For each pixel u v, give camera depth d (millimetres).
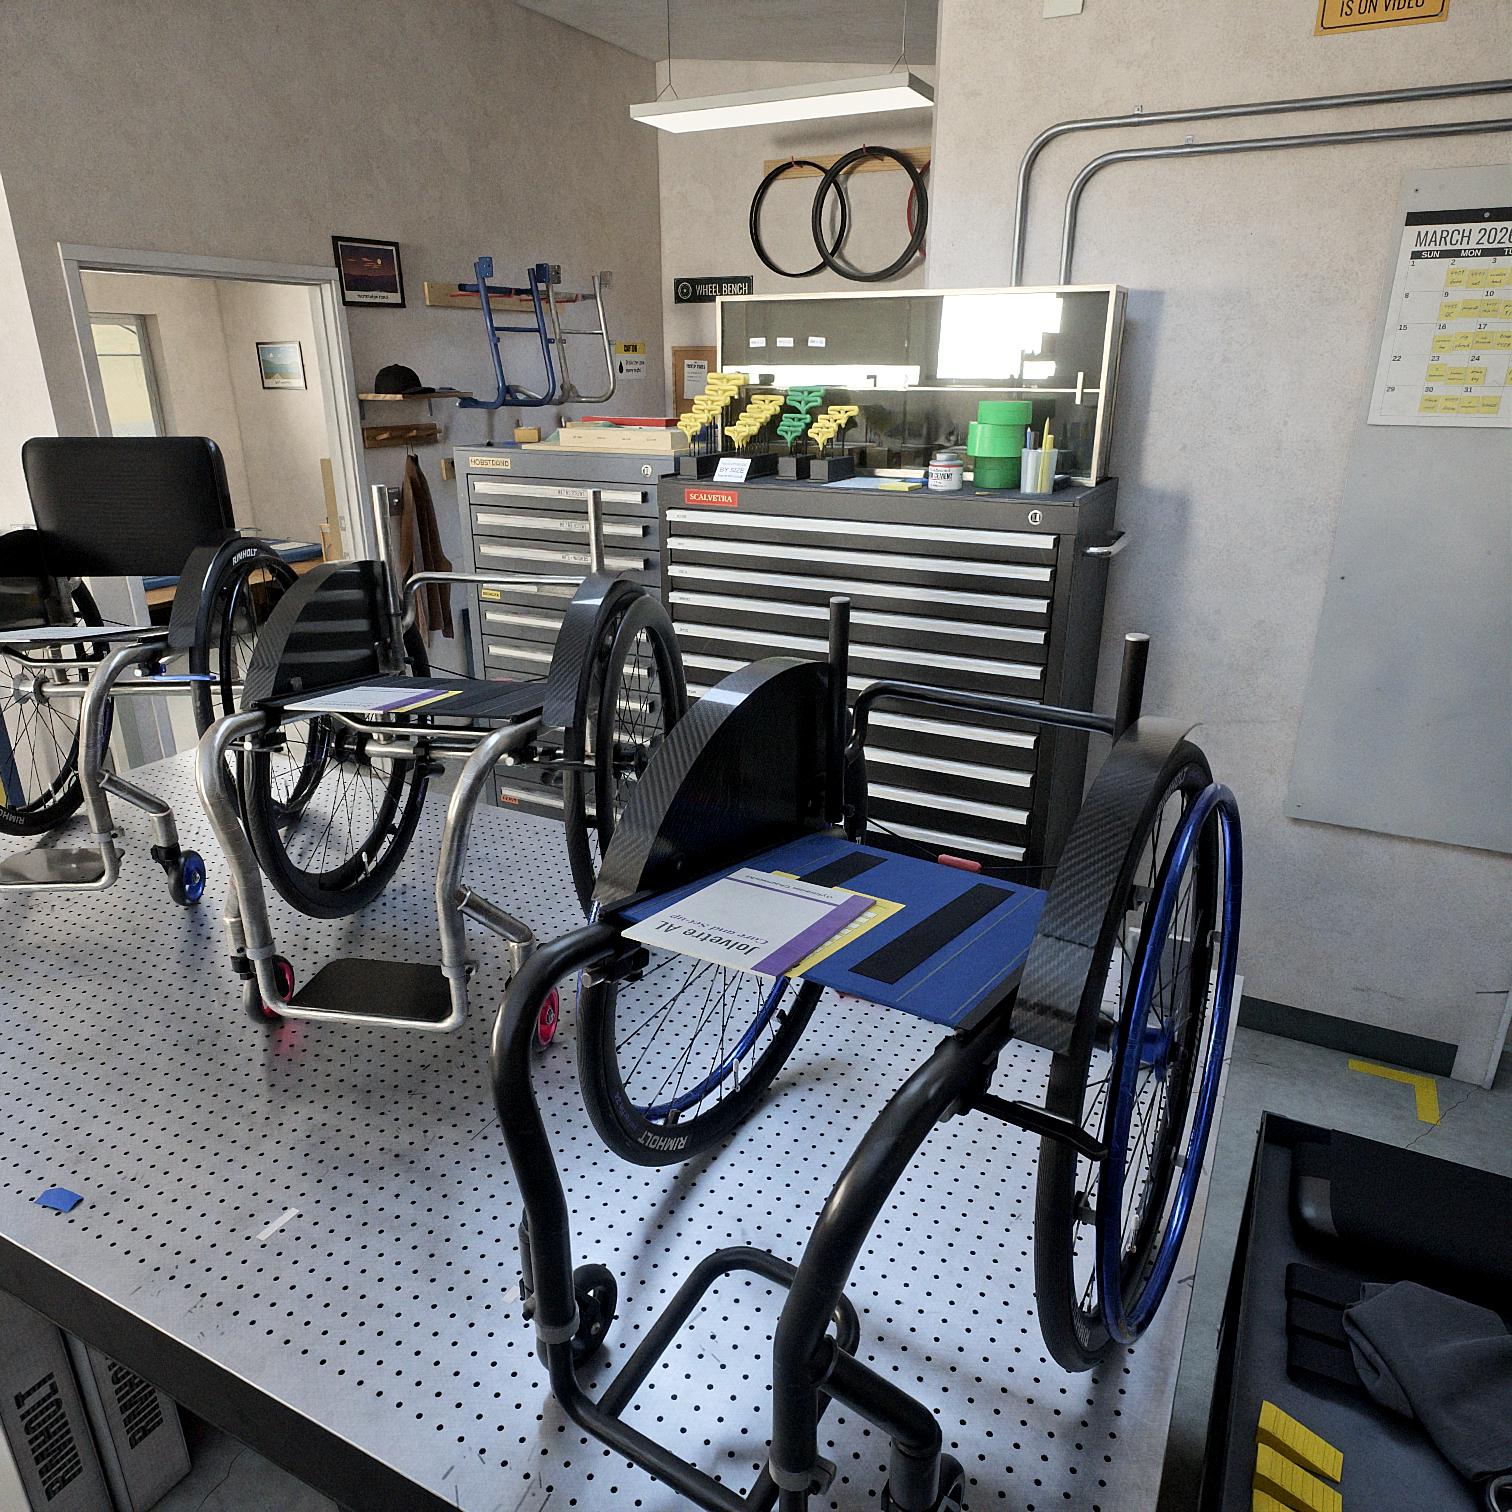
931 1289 1132
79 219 3281
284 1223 1219
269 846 1607
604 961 930
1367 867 2738
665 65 5677
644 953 962
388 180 4281
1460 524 2412
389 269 4346
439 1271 1155
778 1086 1449
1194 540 2686
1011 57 2541
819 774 1238
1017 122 2578
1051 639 2405
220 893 1974
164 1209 1240
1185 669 2792
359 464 4363
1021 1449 966
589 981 909
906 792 2675
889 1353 1059
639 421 3475
